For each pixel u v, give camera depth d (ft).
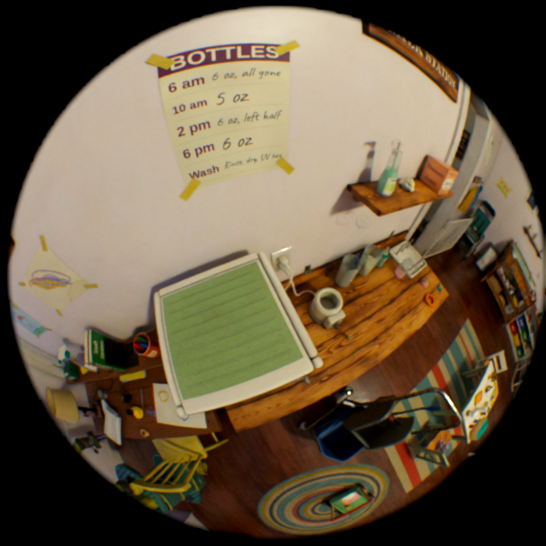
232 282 1.286
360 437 2.019
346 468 2.498
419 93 0.664
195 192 1.015
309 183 1.341
